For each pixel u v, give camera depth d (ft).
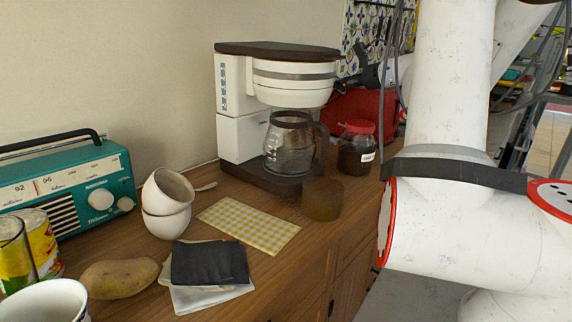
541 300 1.046
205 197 2.275
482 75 1.153
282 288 1.621
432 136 1.141
